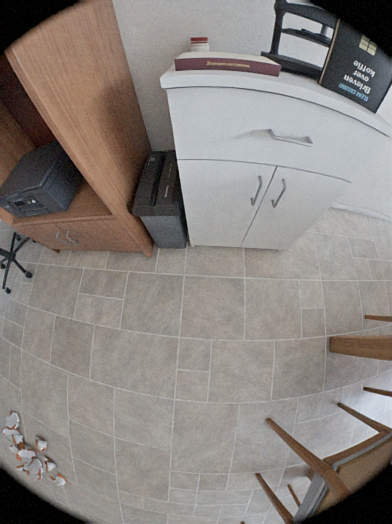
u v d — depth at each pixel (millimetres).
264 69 187
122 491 420
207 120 285
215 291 861
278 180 419
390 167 545
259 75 193
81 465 481
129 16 188
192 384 703
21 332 804
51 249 928
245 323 795
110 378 719
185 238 899
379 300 752
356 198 876
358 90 158
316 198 454
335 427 515
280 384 669
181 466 522
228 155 367
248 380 693
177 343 779
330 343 701
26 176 455
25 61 82
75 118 261
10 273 974
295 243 930
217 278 884
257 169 395
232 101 239
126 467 509
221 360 738
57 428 577
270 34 235
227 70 203
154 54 344
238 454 538
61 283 920
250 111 253
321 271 858
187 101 247
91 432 592
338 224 964
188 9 184
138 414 648
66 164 521
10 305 876
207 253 936
